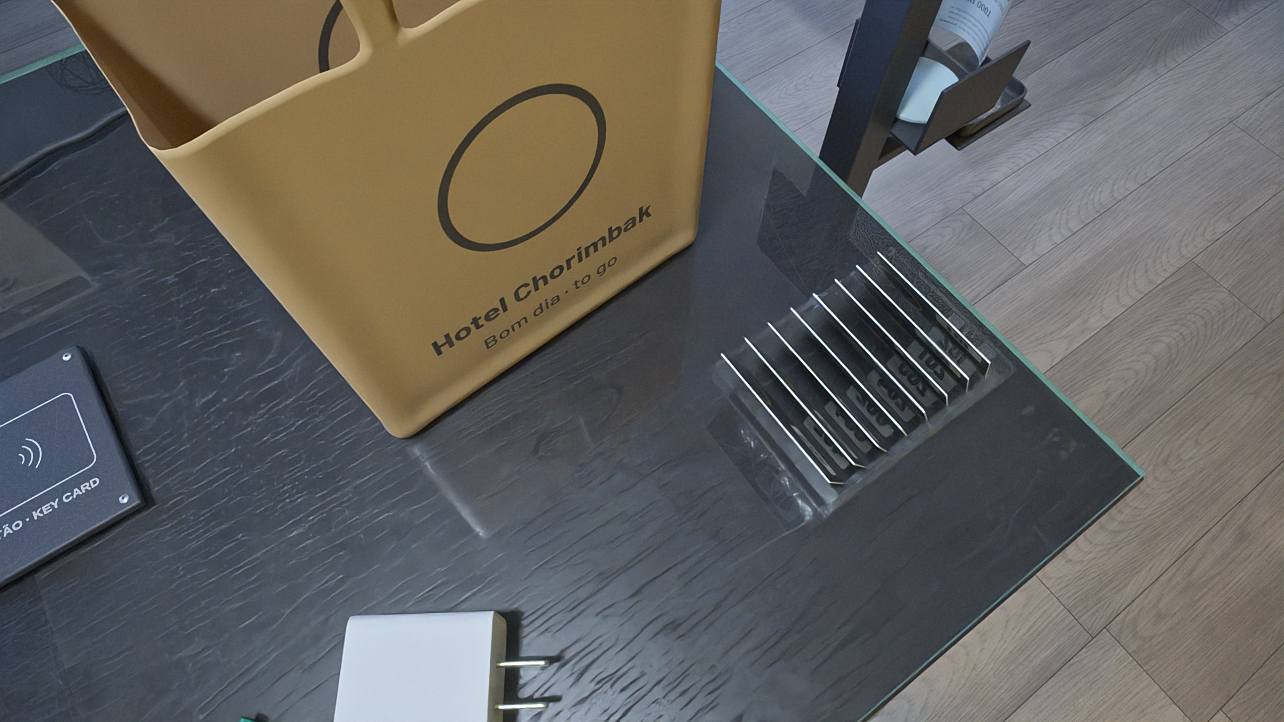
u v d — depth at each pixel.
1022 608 1.271
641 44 0.317
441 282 0.345
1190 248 1.603
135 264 0.491
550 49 0.285
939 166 1.702
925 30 0.566
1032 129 1.753
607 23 0.295
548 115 0.311
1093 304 1.540
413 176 0.286
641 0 0.298
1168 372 1.471
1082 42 1.883
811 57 1.856
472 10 0.249
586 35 0.292
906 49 0.571
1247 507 1.350
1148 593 1.283
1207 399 1.445
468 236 0.334
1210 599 1.278
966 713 1.198
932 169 1.698
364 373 0.355
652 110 0.357
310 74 0.341
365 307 0.323
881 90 0.598
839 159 0.686
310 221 0.269
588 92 0.317
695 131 0.394
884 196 1.663
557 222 0.372
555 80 0.299
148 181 0.522
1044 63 1.850
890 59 0.570
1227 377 1.467
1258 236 1.618
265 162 0.239
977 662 1.233
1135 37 1.892
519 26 0.267
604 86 0.321
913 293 0.427
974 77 0.606
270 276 0.275
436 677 0.337
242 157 0.232
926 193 1.667
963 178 1.687
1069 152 1.722
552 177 0.343
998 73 0.630
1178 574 1.297
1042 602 1.275
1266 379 1.465
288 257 0.273
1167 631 1.255
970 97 0.633
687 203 0.446
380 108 0.253
